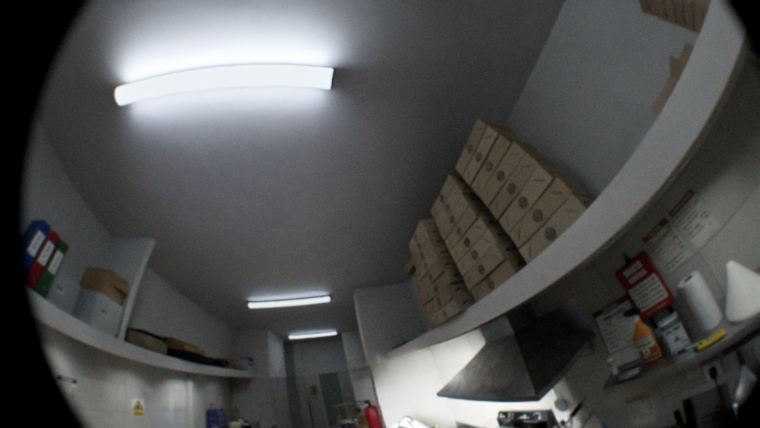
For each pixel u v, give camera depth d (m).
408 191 1.513
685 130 0.142
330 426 4.191
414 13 0.638
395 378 1.930
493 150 0.742
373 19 0.625
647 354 0.331
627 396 0.376
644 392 0.308
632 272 0.522
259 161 0.958
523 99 1.078
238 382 2.313
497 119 1.215
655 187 0.227
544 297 0.996
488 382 0.727
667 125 0.178
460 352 1.724
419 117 1.079
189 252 1.210
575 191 0.483
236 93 0.651
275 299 2.296
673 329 0.266
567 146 0.853
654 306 0.397
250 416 1.949
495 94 1.063
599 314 0.659
